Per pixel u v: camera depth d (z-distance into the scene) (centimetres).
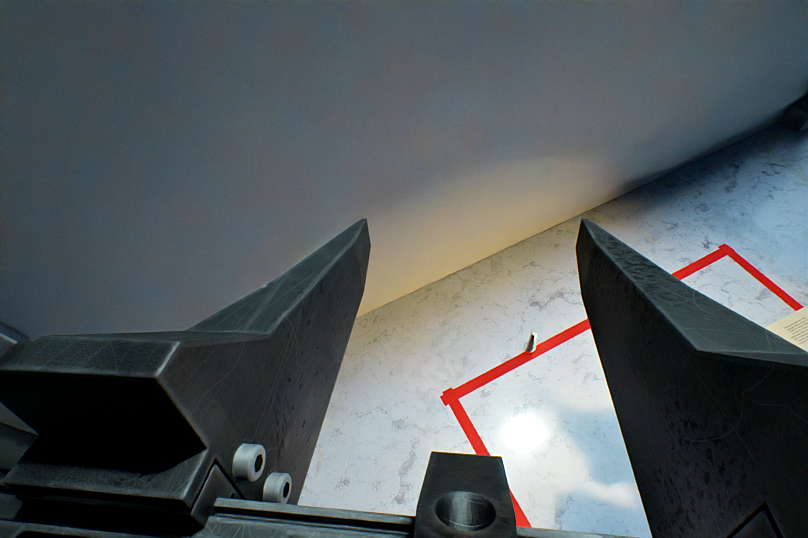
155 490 6.1
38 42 25.7
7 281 35.5
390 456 51.8
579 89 49.4
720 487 6.6
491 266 66.4
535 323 60.1
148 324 45.9
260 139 36.4
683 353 7.3
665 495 8.2
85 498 6.4
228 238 42.4
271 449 8.5
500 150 50.9
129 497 6.1
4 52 25.3
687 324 7.5
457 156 48.4
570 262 65.5
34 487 6.3
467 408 54.2
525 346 57.6
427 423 53.6
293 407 9.2
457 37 37.7
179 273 42.9
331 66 34.6
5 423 67.4
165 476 6.2
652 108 58.4
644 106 57.2
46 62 26.5
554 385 54.9
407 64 37.5
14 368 5.7
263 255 46.1
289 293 9.1
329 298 10.3
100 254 37.5
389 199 48.5
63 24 25.6
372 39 34.5
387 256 55.9
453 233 58.8
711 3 48.8
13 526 6.6
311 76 34.5
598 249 10.3
